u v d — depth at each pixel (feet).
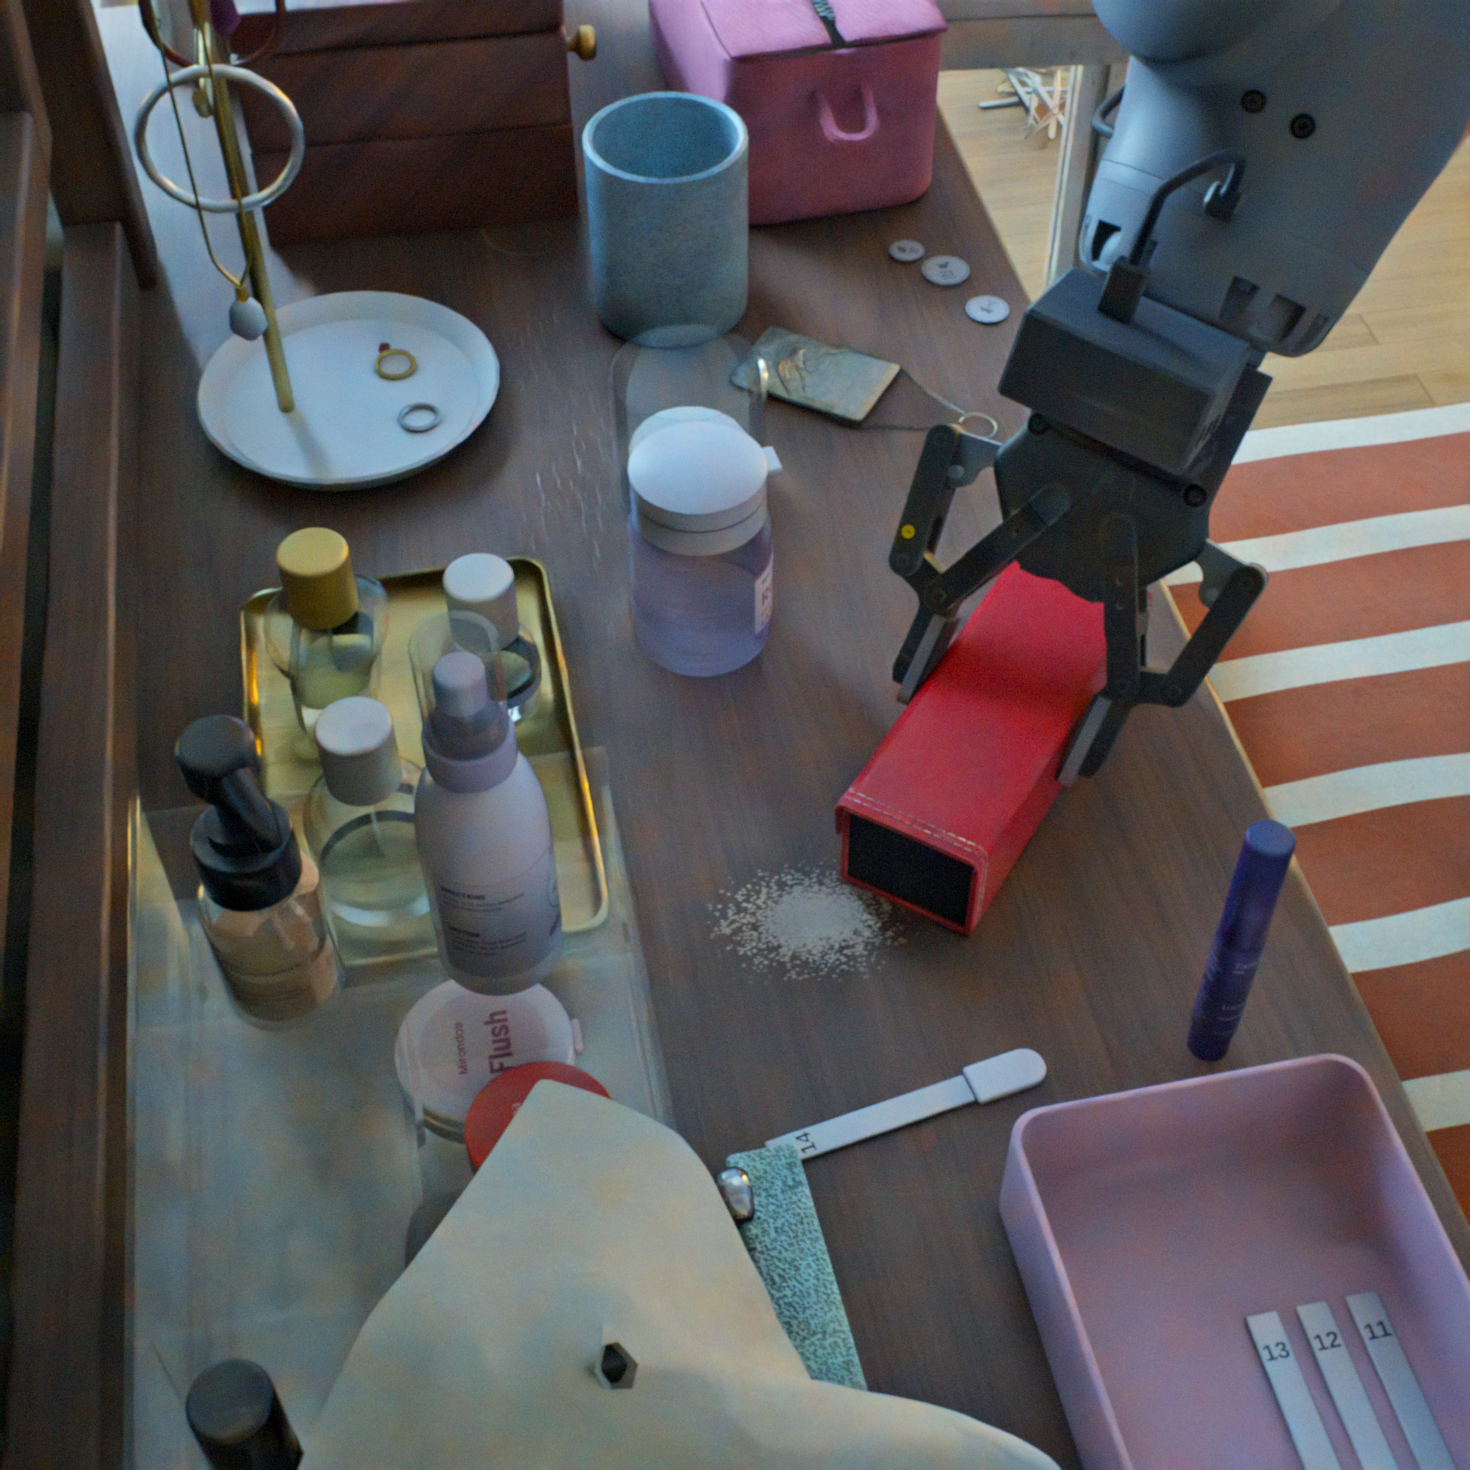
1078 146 5.833
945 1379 2.093
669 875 2.527
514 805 1.809
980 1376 2.095
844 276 3.347
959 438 2.502
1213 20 2.103
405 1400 1.464
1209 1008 2.269
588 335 3.246
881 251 3.392
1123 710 2.486
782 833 2.571
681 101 3.140
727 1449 1.494
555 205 3.432
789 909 2.488
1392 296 7.824
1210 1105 2.175
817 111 3.246
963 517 2.959
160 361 3.208
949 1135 2.282
